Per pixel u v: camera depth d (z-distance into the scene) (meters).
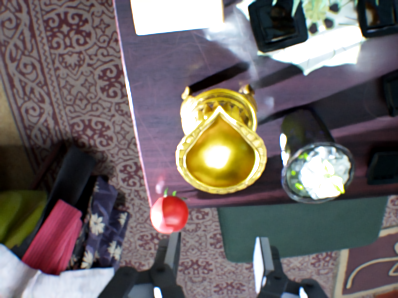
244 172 0.441
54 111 1.206
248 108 0.462
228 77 0.495
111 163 1.327
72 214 0.951
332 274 1.696
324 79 0.491
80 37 1.058
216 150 0.442
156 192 0.614
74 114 1.212
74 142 1.278
